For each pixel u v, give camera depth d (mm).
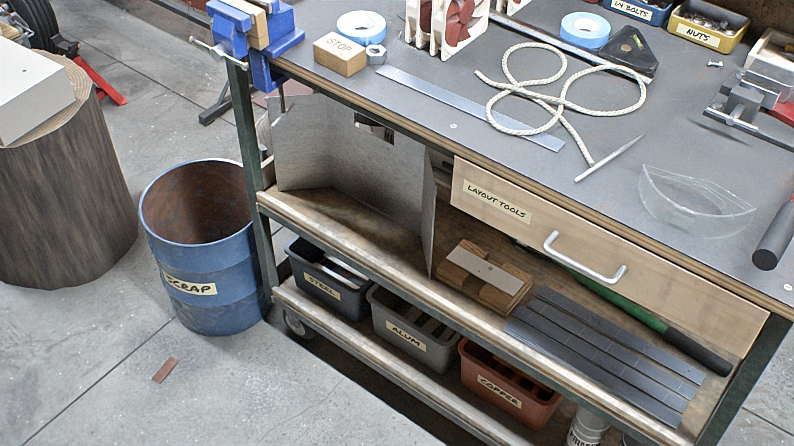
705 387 1261
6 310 1931
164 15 2866
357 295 1623
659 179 1026
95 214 1912
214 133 2407
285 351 1860
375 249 1458
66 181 1792
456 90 1153
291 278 1789
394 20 1281
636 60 1178
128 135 2396
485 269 1384
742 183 1024
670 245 946
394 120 1128
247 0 1160
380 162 1425
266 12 1149
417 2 1165
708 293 950
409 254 1450
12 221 1812
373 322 1658
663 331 1315
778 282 908
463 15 1184
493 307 1355
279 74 1279
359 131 1410
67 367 1820
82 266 1954
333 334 1692
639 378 1264
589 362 1281
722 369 1261
